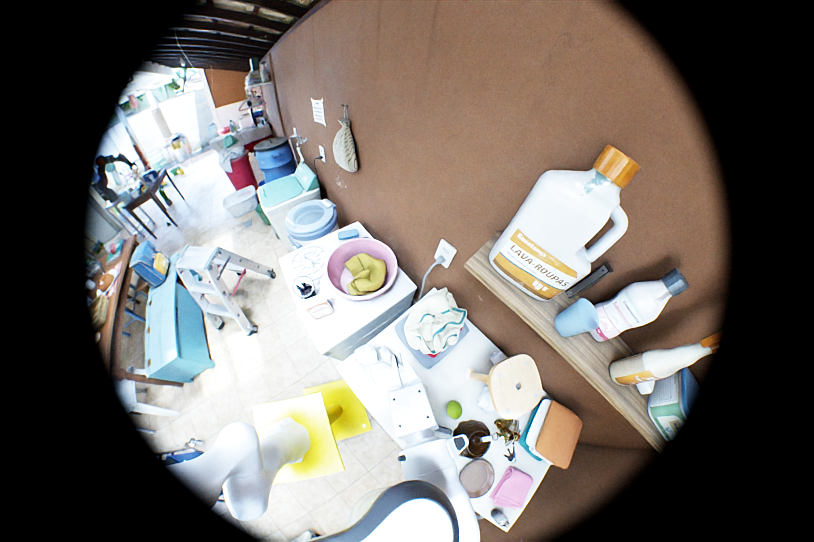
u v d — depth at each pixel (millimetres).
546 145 280
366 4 319
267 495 160
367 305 796
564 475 392
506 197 409
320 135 1069
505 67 247
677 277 126
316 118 990
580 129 217
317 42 577
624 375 188
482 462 388
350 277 874
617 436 304
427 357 634
